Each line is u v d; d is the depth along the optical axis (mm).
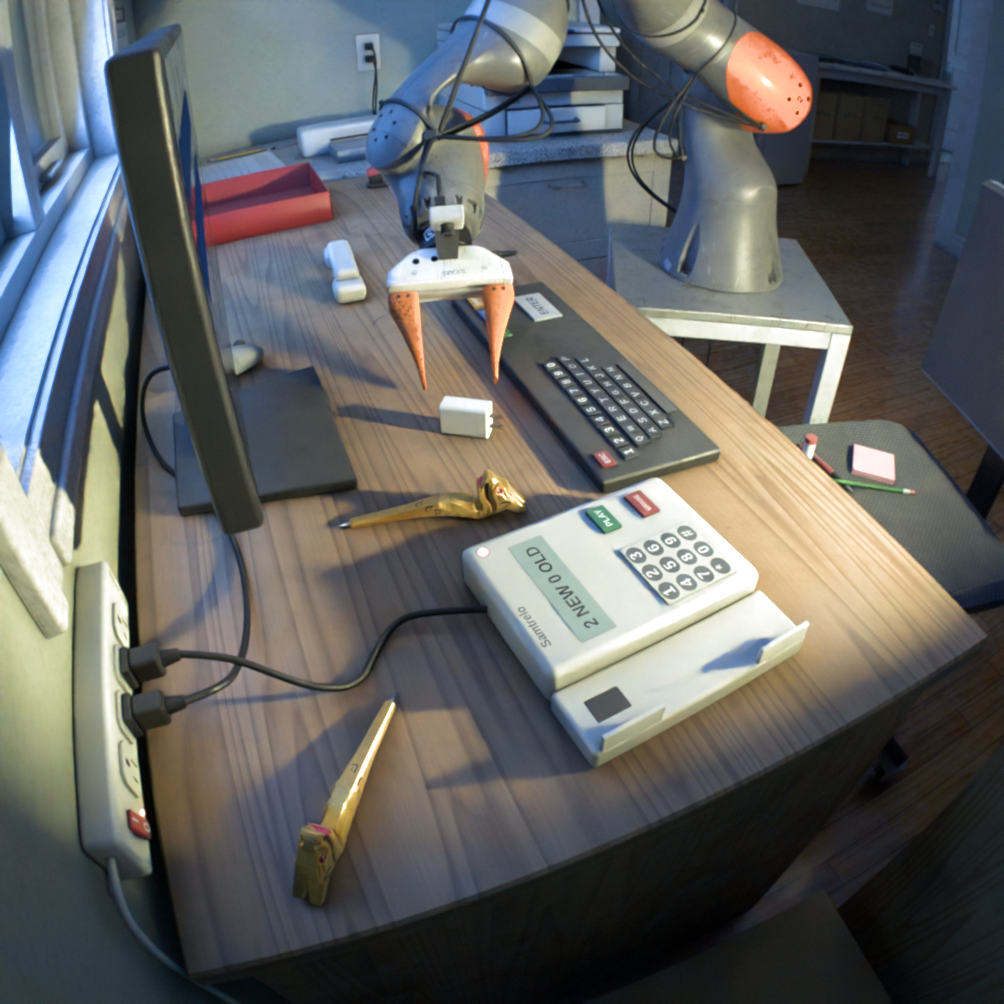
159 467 738
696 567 567
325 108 1908
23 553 358
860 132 4265
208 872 414
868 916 845
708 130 1126
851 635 562
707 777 472
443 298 826
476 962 595
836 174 4375
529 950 633
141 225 344
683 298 1200
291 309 1013
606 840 440
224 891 405
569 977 823
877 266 3093
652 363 884
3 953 203
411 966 534
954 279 1049
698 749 490
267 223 1255
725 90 991
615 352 872
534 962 681
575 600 546
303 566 628
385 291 1048
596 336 903
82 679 422
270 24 1680
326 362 893
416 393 835
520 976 708
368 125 1707
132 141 313
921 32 4203
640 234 1432
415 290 801
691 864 641
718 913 926
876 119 4205
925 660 537
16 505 378
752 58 939
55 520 440
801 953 812
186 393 416
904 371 2345
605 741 458
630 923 720
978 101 2775
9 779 282
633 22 904
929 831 711
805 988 772
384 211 1333
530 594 551
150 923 388
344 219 1307
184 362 404
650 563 571
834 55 4140
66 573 475
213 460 453
